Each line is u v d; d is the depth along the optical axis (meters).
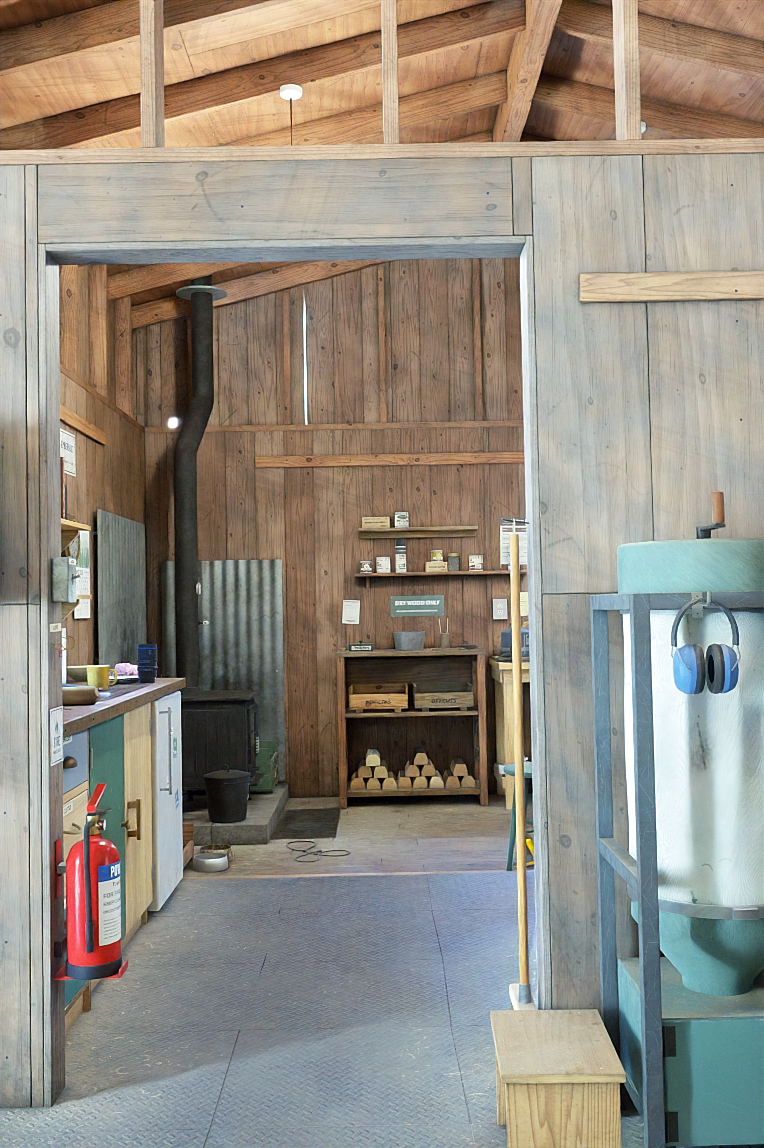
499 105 5.544
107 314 6.617
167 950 3.970
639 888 2.276
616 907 2.761
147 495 7.148
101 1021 3.297
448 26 4.550
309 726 7.098
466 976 3.632
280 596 7.102
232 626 7.092
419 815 6.413
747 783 2.329
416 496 7.161
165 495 7.149
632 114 2.840
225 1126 2.614
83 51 3.876
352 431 7.175
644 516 2.800
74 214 2.818
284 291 7.207
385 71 2.839
